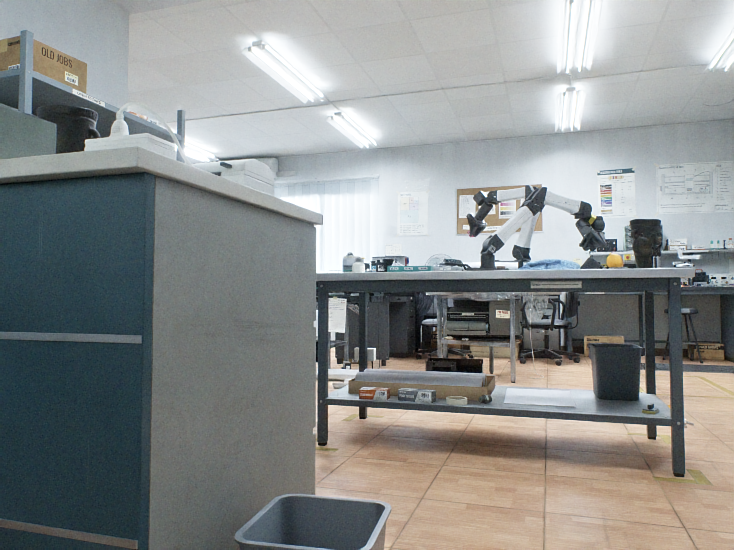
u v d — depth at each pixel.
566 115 6.142
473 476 2.164
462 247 7.402
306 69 5.104
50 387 0.860
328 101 5.892
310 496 1.124
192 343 0.924
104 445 0.825
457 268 2.453
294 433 1.288
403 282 2.527
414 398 2.513
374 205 7.727
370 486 2.049
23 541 0.864
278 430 1.212
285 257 1.255
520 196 2.916
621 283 2.253
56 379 0.857
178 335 0.889
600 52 4.749
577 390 2.833
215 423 0.985
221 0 3.921
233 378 1.042
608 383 2.567
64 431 0.848
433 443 2.653
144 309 0.816
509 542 1.581
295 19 4.189
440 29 4.344
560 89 5.594
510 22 4.232
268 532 1.048
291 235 1.286
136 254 0.822
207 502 0.959
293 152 8.032
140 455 0.805
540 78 5.280
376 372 2.777
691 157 6.625
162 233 0.856
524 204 2.548
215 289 0.990
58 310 0.862
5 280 0.897
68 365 0.851
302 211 1.321
